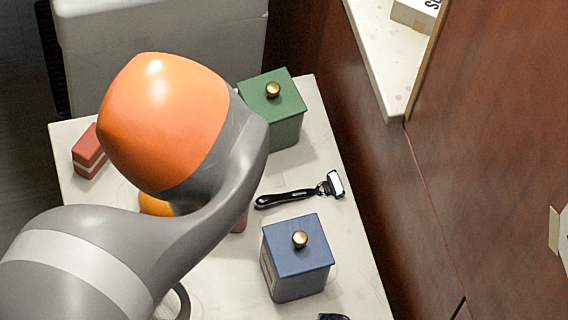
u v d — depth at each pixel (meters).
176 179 1.100
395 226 1.714
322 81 1.970
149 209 1.703
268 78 1.769
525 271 1.266
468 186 1.387
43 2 2.177
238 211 1.107
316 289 1.705
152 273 1.022
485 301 1.407
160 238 1.033
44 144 2.723
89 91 1.958
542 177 1.175
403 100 1.575
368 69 1.612
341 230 1.776
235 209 1.100
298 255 1.638
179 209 1.288
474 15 1.266
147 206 1.703
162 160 1.084
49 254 0.984
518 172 1.232
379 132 1.700
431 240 1.561
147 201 1.701
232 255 1.743
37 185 2.672
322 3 1.871
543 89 1.133
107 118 1.082
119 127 1.074
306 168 1.820
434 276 1.579
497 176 1.292
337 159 1.832
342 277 1.740
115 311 0.982
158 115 1.071
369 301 1.726
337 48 1.836
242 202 1.107
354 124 1.825
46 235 1.000
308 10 1.973
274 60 2.317
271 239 1.646
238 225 1.735
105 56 1.881
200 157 1.095
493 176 1.303
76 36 1.812
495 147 1.281
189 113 1.083
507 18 1.183
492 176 1.306
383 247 1.800
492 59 1.241
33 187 2.669
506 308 1.343
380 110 1.674
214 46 1.939
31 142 2.722
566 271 1.154
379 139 1.707
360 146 1.816
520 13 1.150
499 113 1.251
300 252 1.640
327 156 1.833
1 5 2.892
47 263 0.978
